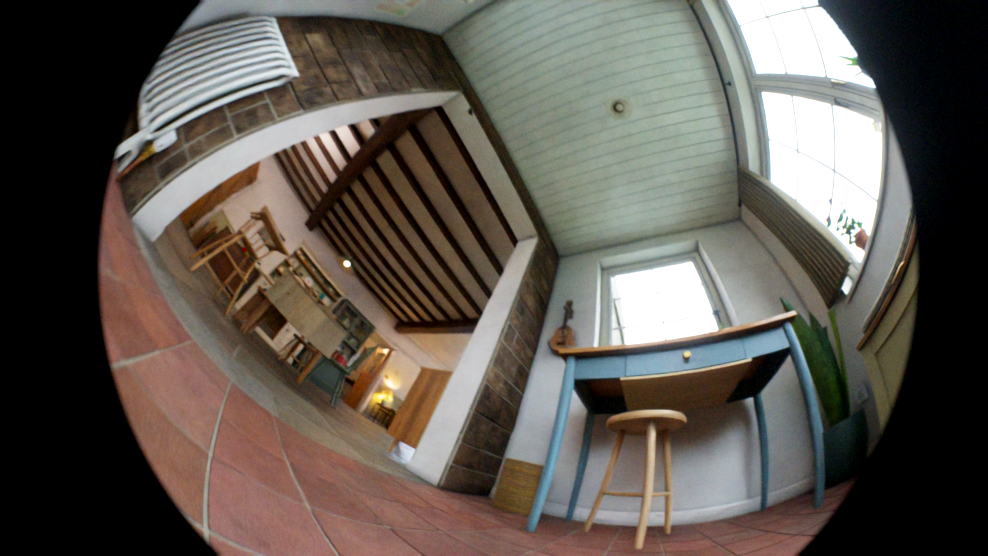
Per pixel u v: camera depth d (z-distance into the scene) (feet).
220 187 6.287
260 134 1.441
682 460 2.280
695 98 3.890
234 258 7.847
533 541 1.109
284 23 1.025
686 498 1.721
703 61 3.089
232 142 1.090
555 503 2.645
